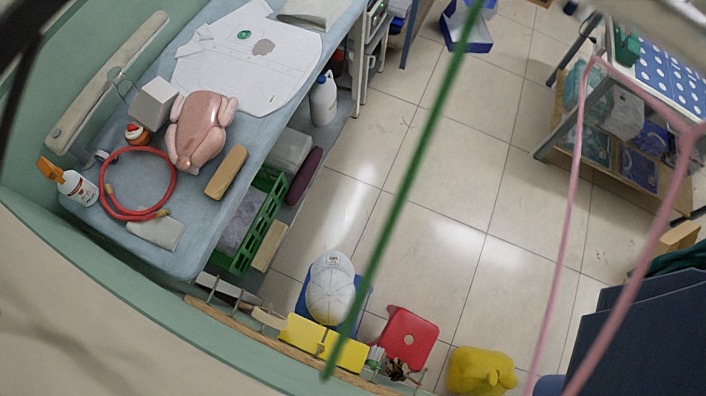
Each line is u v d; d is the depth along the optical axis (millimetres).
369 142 1913
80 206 815
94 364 195
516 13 2475
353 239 1704
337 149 1884
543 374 1502
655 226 166
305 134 1714
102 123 939
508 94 2127
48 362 153
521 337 1568
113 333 281
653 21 111
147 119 834
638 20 114
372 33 1574
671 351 432
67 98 773
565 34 2443
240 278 1431
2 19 114
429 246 1716
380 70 2086
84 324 253
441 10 2397
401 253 1694
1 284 197
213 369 359
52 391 130
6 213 424
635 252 1775
